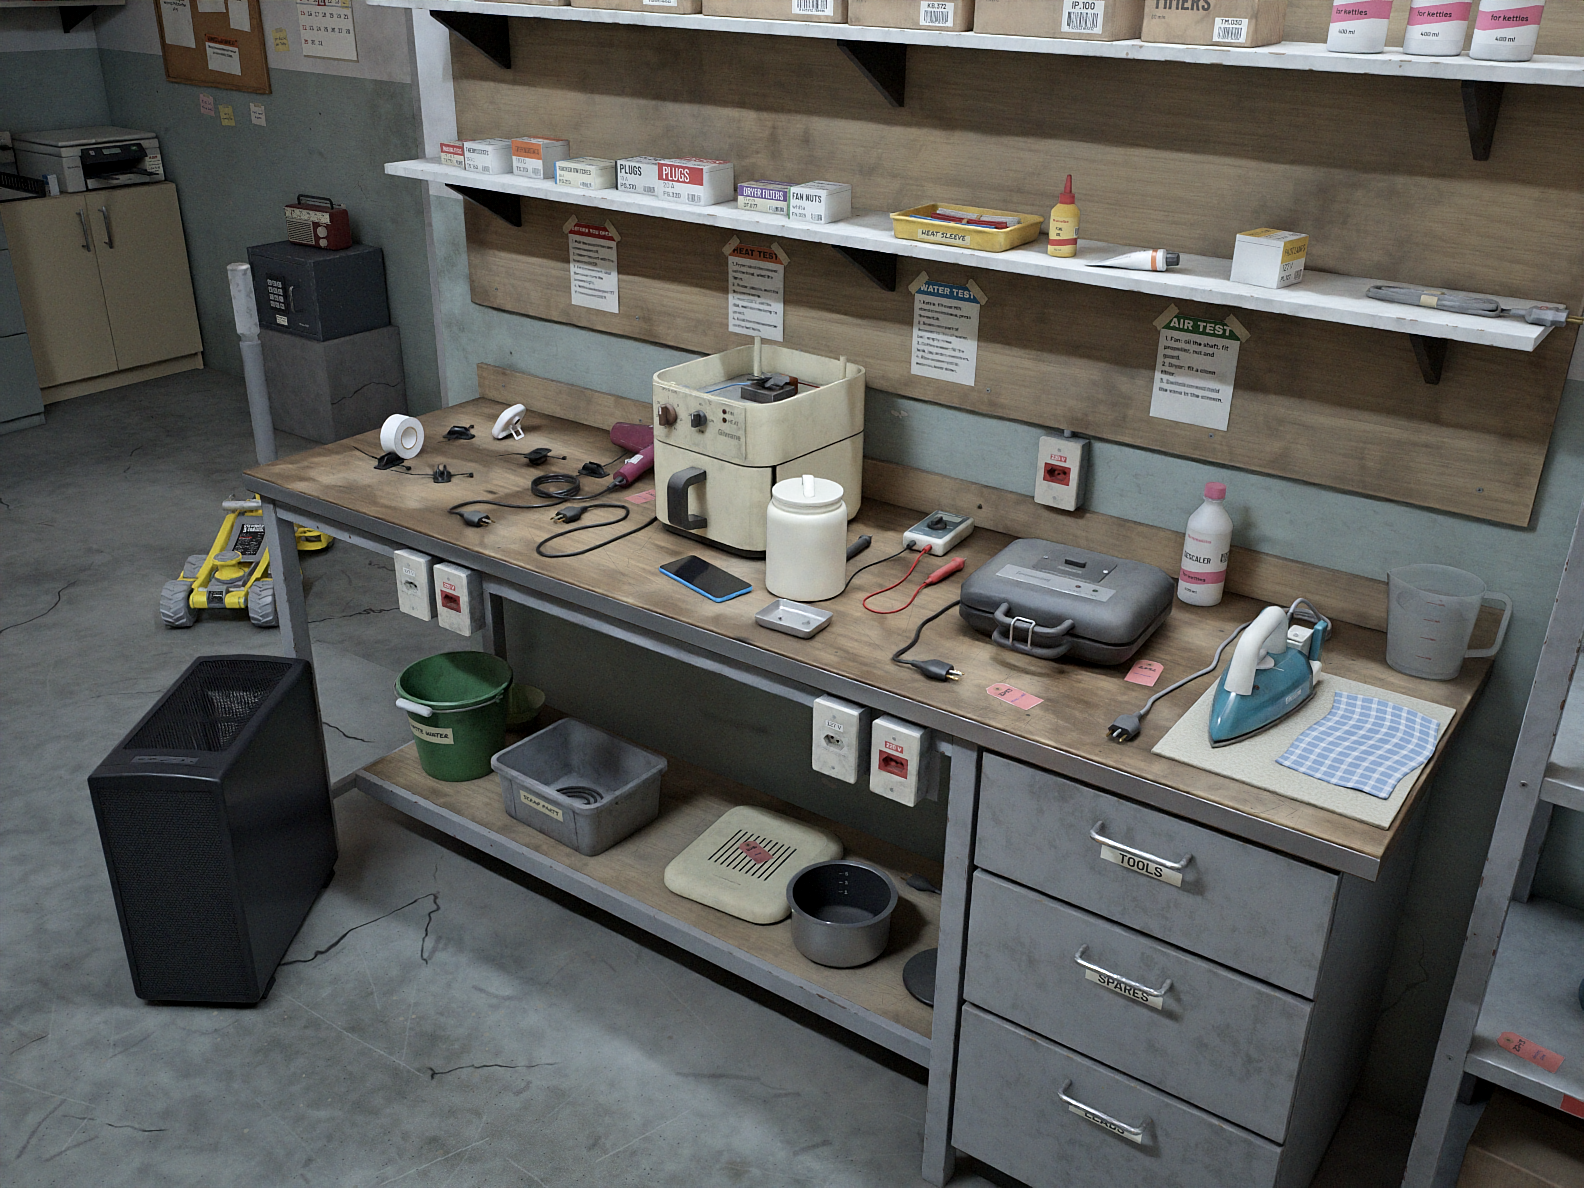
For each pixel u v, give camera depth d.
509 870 3.056
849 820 2.984
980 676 2.023
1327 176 2.001
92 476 5.137
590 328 2.927
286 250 5.351
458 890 2.990
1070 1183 2.126
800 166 2.486
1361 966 2.072
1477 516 2.042
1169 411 2.250
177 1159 2.336
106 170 5.913
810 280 2.555
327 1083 2.491
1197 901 1.827
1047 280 2.294
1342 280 1.999
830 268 2.522
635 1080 2.510
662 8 2.307
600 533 2.470
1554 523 2.004
